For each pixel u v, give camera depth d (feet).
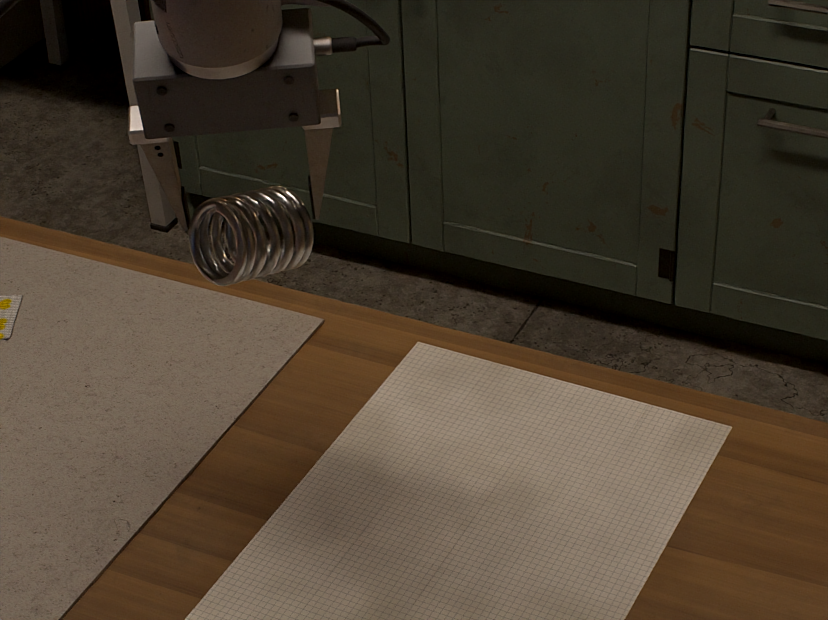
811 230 7.864
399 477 4.184
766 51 7.463
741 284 8.190
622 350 8.683
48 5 11.156
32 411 4.435
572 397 4.414
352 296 9.161
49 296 4.859
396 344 4.630
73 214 9.940
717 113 7.730
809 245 7.911
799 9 7.146
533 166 8.352
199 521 4.083
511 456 4.233
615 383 4.456
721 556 3.923
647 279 8.390
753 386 8.407
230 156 9.185
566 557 3.936
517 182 8.446
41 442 4.331
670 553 3.936
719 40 7.533
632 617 3.777
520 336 8.812
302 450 4.283
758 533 3.980
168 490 4.163
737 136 7.771
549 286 9.022
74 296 4.855
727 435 4.268
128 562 3.979
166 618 3.828
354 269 9.370
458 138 8.460
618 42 7.781
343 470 4.213
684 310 8.723
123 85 11.218
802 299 8.085
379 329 4.689
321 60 8.574
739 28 7.460
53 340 4.686
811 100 7.494
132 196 10.080
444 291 9.167
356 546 3.992
